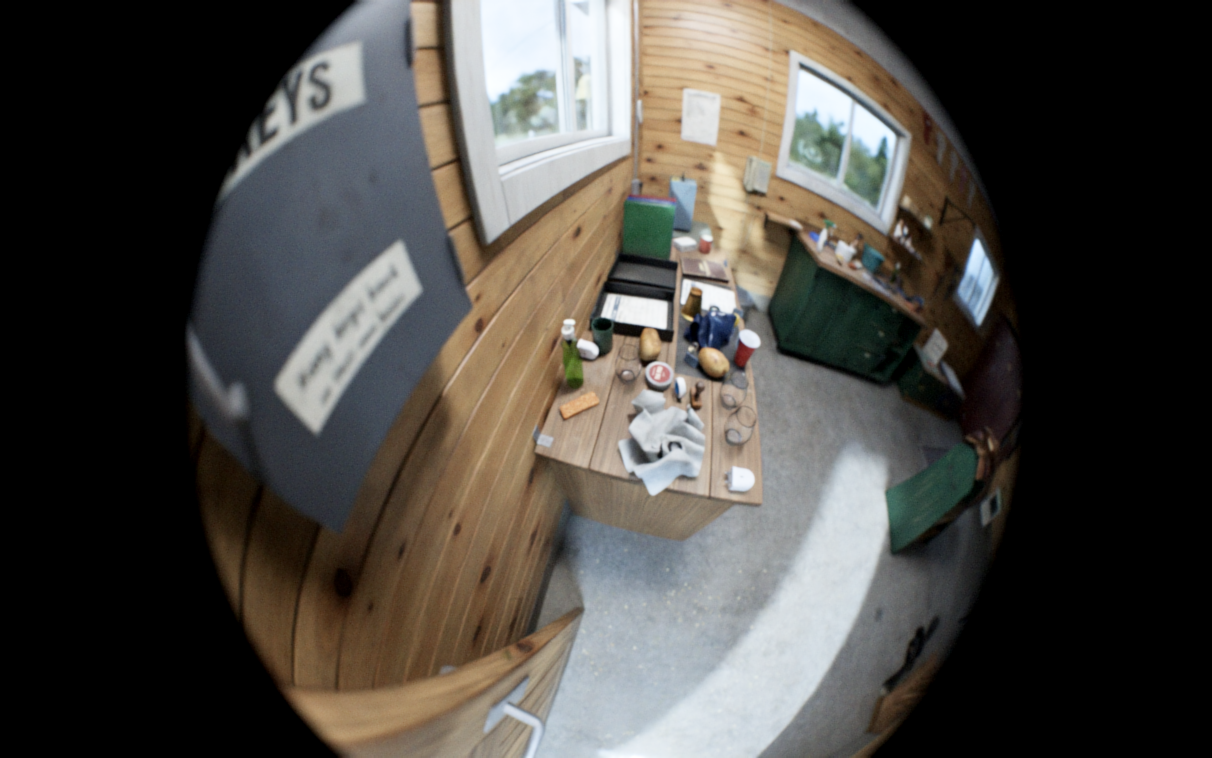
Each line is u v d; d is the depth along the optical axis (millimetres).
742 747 412
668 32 802
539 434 727
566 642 628
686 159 1557
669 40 855
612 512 1037
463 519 416
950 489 413
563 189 583
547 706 576
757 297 2206
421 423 303
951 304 869
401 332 182
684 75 1054
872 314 1281
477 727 114
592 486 843
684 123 1344
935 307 1088
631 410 780
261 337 51
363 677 110
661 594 1040
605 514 1096
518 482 645
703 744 491
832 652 612
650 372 827
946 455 516
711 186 1650
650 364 847
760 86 909
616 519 1117
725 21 582
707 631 900
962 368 1050
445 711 80
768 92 907
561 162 497
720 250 1467
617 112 955
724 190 1636
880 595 682
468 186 281
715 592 1015
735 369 866
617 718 655
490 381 468
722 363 798
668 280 1206
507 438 561
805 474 1325
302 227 63
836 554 978
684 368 873
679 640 891
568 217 657
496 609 556
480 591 477
